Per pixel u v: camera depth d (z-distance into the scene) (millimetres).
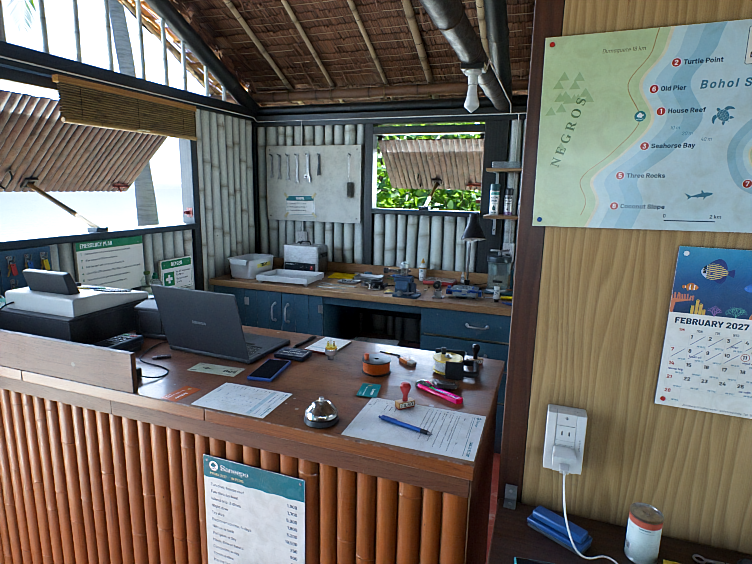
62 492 1485
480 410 1210
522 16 2551
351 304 2880
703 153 795
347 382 1367
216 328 1479
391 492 1074
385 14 2699
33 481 1524
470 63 1853
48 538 1561
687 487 900
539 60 860
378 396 1280
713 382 850
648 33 793
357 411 1192
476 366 1438
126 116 2446
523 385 973
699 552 882
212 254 3264
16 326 1654
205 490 1261
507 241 3100
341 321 3226
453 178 3480
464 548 1044
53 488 1507
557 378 948
